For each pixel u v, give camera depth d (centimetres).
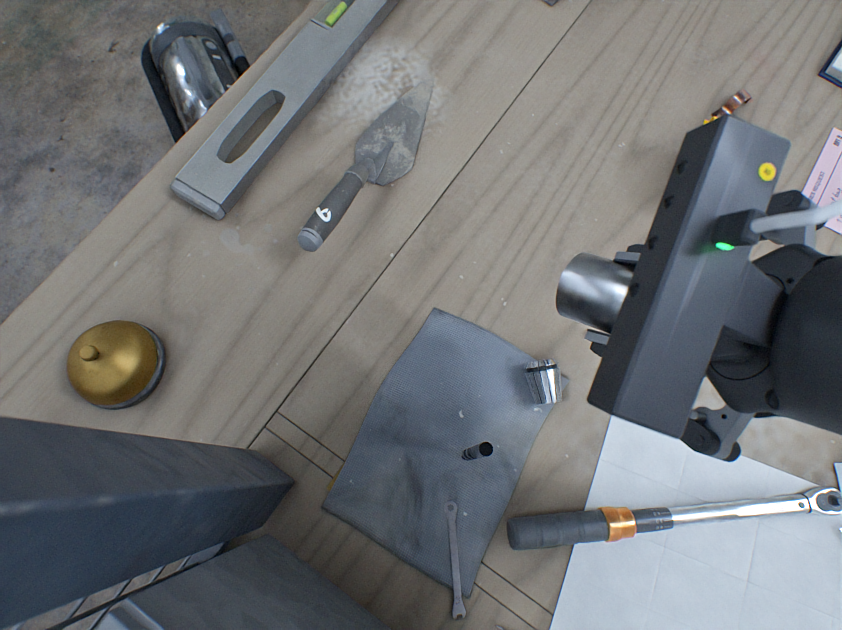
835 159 60.1
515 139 60.7
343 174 59.2
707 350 20.6
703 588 47.1
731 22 65.9
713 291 20.6
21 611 17.5
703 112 61.9
